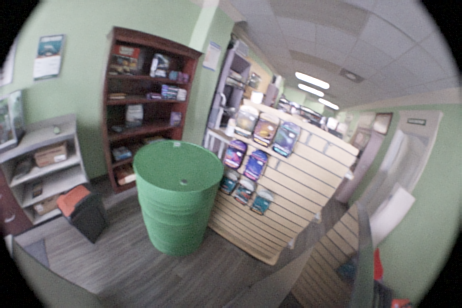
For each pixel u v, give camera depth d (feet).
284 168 2.654
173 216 2.246
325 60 6.495
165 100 4.647
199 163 2.925
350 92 9.279
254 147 2.917
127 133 3.903
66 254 1.139
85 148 3.259
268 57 11.020
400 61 1.651
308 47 5.996
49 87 1.215
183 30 4.387
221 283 2.722
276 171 2.759
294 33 5.128
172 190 1.957
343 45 3.822
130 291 1.587
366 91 6.746
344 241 0.785
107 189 4.121
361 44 2.844
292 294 0.748
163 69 4.222
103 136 3.069
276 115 2.499
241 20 5.255
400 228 1.913
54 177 1.984
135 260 2.473
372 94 6.402
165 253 3.064
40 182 1.364
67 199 1.623
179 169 2.528
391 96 4.390
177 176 2.331
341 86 9.338
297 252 4.103
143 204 2.341
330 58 5.861
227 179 3.114
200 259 3.299
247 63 8.029
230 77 7.697
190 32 4.718
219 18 4.450
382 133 5.765
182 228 2.504
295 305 0.538
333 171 2.129
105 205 3.493
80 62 1.872
